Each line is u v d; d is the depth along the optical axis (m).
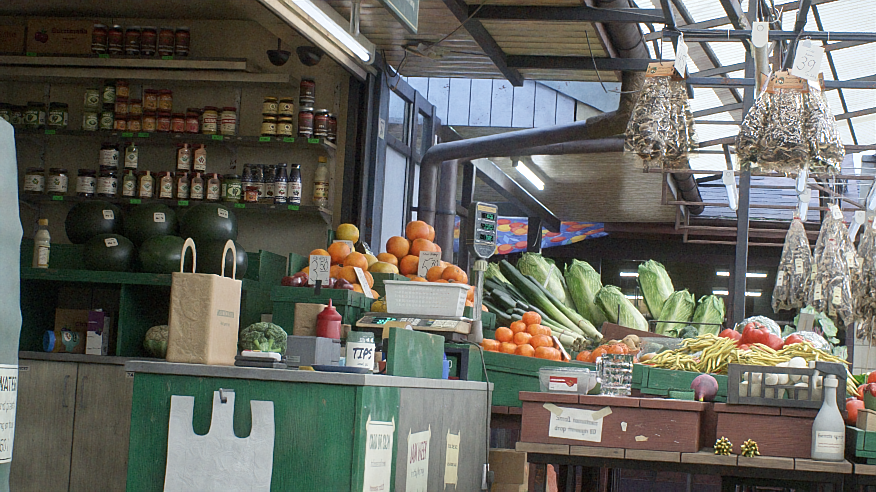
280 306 6.358
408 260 7.537
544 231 15.691
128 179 8.009
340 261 6.810
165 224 7.772
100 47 8.095
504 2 6.673
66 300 8.268
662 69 6.506
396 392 4.596
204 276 4.344
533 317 6.484
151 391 4.326
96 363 7.595
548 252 15.974
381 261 7.504
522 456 9.807
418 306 6.010
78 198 8.027
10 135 2.601
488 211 6.121
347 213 7.982
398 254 7.559
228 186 7.912
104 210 7.840
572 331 7.080
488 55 7.398
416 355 4.811
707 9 9.366
